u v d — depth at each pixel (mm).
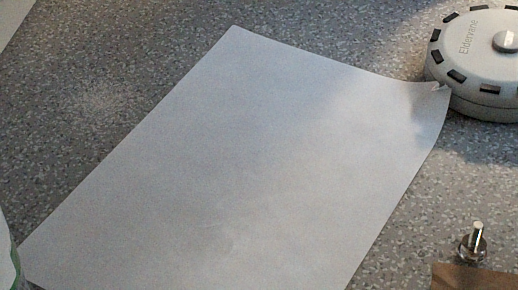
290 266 579
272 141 663
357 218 606
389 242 592
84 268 585
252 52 740
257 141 663
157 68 732
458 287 563
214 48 745
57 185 641
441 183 628
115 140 672
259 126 675
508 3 775
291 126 674
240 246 592
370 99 692
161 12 787
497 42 677
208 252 590
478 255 574
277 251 588
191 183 635
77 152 664
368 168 639
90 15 788
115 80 723
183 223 608
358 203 616
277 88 706
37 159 661
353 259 581
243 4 791
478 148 651
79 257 592
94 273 581
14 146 672
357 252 585
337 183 630
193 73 723
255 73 719
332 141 660
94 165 654
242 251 589
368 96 695
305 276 573
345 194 622
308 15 776
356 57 732
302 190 626
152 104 700
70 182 643
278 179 634
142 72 729
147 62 738
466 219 604
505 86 652
